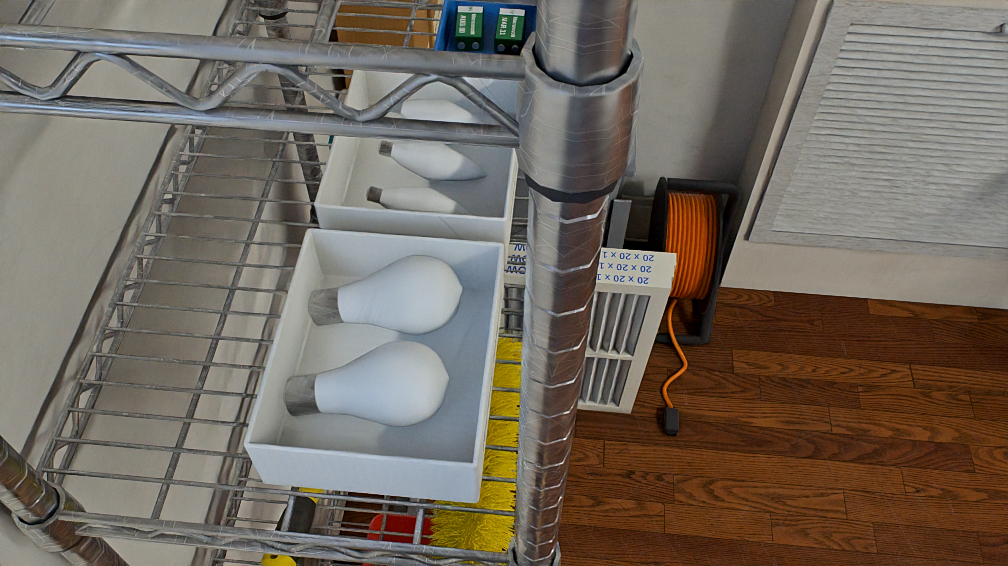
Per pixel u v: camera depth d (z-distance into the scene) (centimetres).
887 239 169.8
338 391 56.5
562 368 34.4
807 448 165.5
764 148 156.8
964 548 154.2
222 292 94.8
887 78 140.1
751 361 176.8
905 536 155.5
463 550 54.2
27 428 60.6
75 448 61.2
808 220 167.5
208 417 93.7
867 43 135.3
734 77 156.9
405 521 125.5
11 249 57.2
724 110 163.2
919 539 155.2
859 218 165.7
